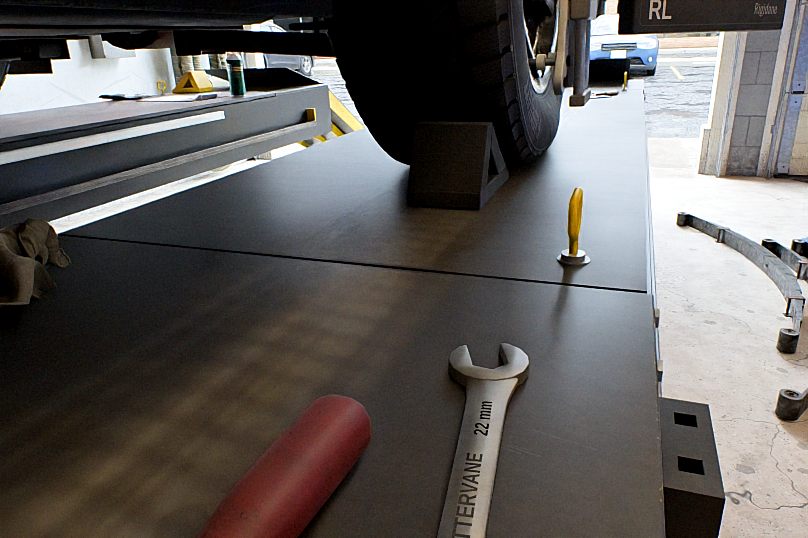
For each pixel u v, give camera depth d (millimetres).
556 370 375
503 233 641
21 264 489
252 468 255
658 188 3877
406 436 318
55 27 584
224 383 375
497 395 336
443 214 720
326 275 544
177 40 1165
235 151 2489
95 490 287
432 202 743
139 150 2002
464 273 536
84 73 3710
